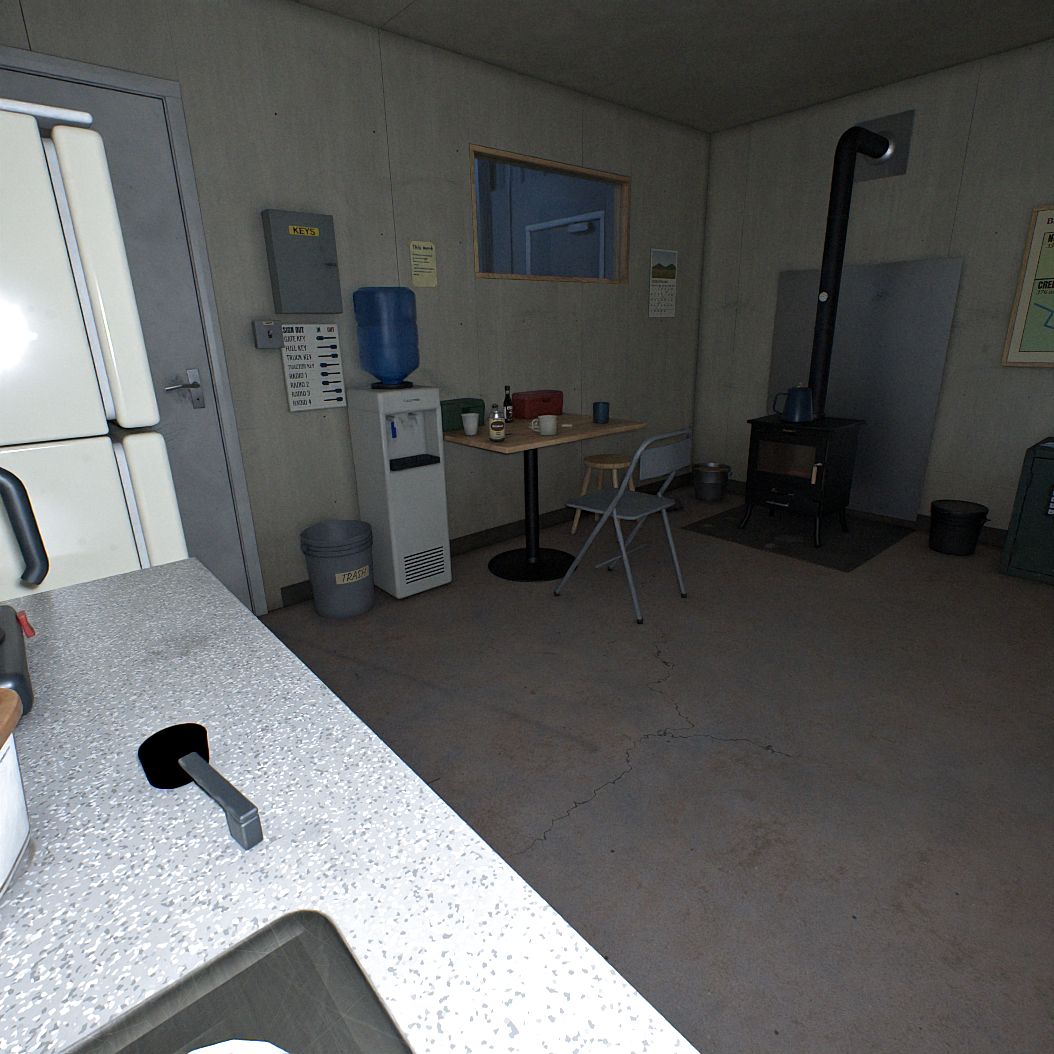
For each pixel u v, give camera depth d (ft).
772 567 10.245
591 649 7.783
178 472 7.864
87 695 1.718
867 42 9.031
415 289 9.460
